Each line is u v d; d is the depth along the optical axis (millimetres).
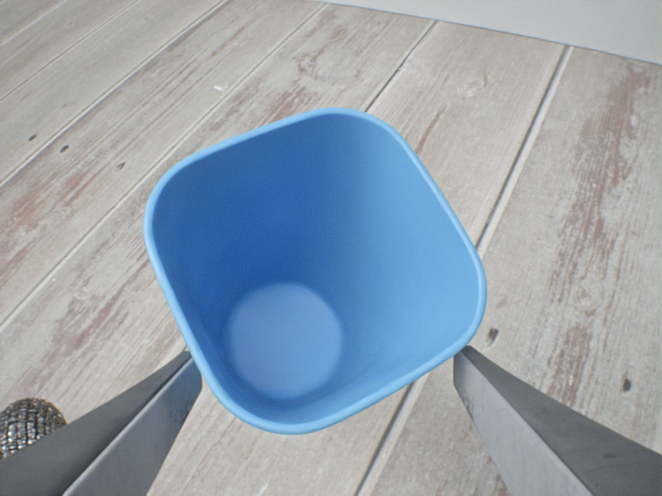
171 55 638
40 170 524
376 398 98
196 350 95
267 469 311
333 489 299
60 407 351
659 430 296
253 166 124
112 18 734
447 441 309
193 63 618
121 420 79
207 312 162
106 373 365
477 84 528
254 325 196
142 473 81
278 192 142
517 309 360
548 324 350
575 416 76
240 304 197
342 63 579
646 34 504
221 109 550
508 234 402
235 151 115
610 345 334
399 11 635
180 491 307
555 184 429
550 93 506
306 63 587
